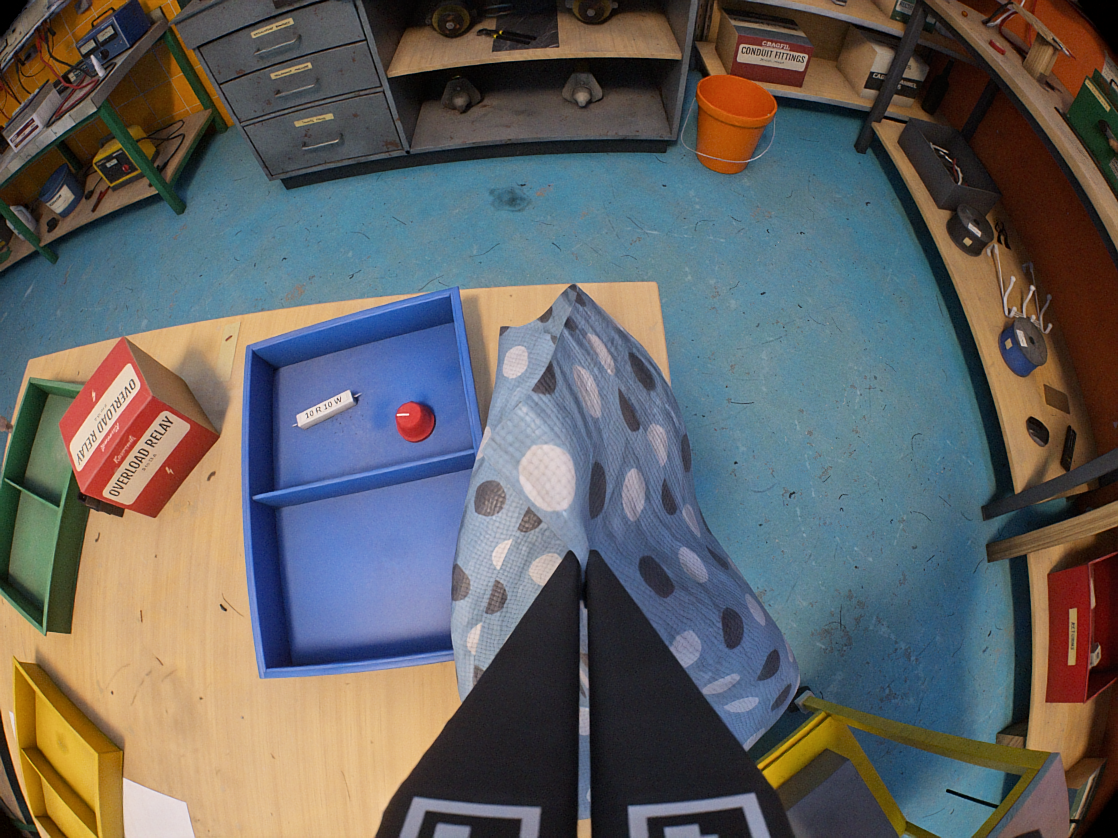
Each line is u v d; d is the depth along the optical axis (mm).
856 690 982
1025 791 242
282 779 275
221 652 309
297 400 373
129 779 261
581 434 162
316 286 1452
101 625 313
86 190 1633
